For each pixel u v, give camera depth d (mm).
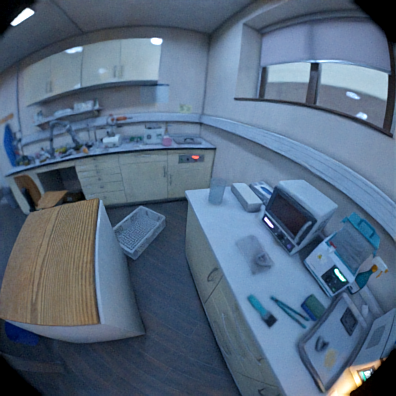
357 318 180
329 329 209
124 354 532
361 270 324
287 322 289
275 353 207
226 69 1224
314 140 596
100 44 815
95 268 458
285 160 836
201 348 662
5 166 1100
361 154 346
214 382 413
